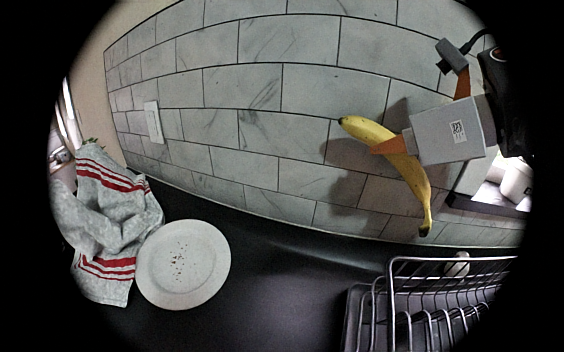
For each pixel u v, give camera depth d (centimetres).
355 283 23.4
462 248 27.3
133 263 19.7
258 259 28.7
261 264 27.9
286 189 32.9
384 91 20.1
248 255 29.3
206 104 28.5
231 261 27.6
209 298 19.3
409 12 13.2
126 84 31.5
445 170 22.0
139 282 17.8
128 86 31.6
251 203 37.6
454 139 8.9
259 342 15.8
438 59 15.0
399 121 21.4
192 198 41.2
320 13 16.9
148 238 26.0
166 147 37.5
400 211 28.4
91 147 24.0
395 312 18.5
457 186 21.5
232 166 33.9
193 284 21.6
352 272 26.7
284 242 32.7
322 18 17.3
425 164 11.5
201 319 17.3
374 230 32.2
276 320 19.1
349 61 19.5
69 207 13.7
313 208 33.4
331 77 21.4
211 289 20.7
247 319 18.8
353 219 32.2
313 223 35.5
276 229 35.5
